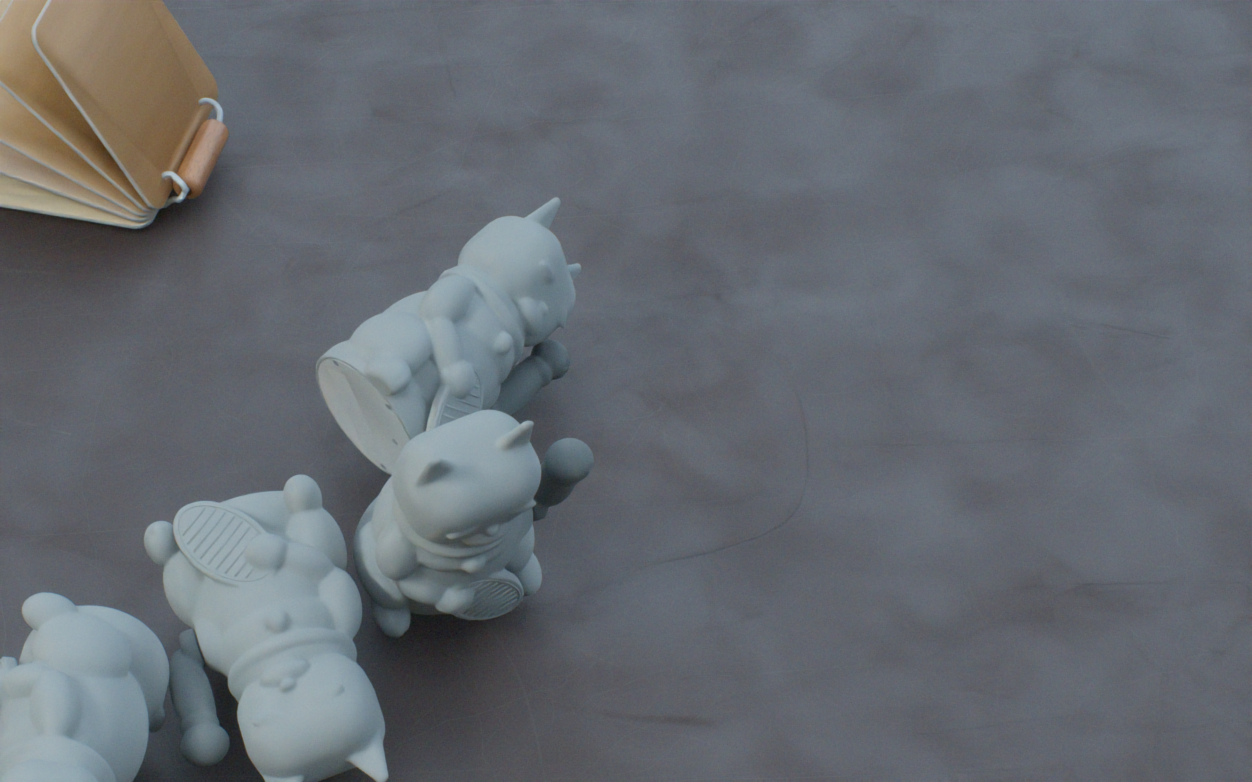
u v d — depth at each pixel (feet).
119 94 5.115
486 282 4.665
